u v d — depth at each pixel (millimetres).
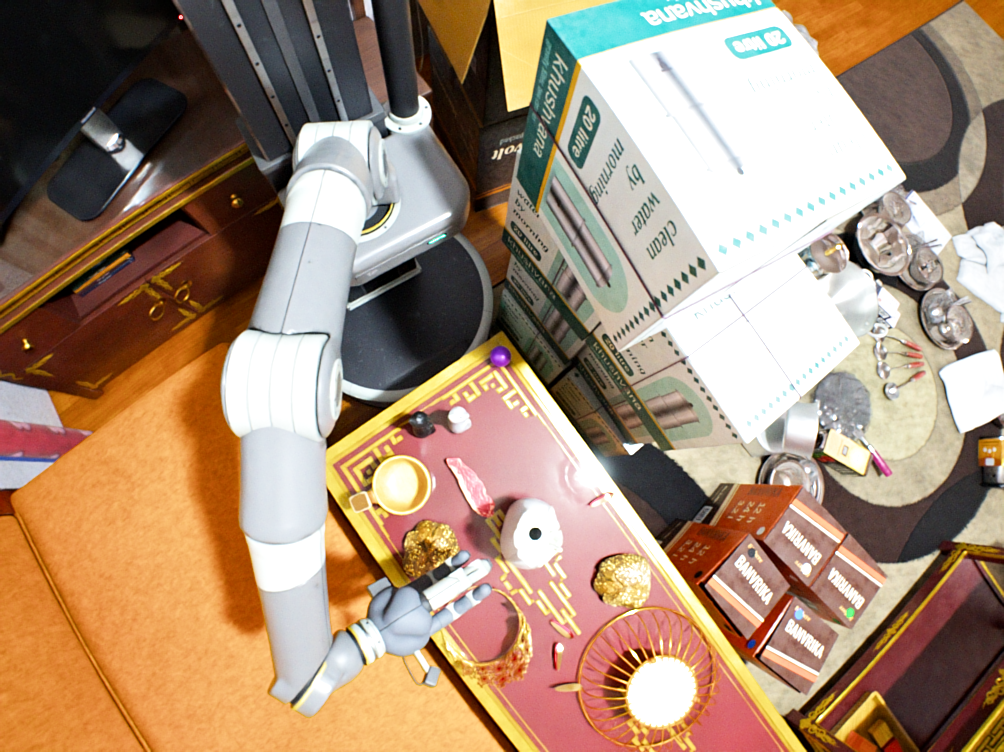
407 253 792
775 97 438
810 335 699
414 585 704
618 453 1361
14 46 689
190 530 1019
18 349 1054
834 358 696
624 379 922
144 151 978
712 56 440
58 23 726
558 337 1206
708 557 1173
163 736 917
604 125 439
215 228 1223
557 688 860
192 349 1540
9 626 797
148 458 1043
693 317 687
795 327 699
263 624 993
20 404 1303
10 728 700
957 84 2125
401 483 917
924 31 2185
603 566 909
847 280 1650
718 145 416
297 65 573
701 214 400
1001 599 1466
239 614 993
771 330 695
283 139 679
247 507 411
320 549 458
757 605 1080
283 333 427
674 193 402
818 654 1071
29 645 810
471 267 1396
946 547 1573
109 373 1411
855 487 1627
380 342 1331
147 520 1014
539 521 782
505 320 1508
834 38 2100
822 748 1320
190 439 1061
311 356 403
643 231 468
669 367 737
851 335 706
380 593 641
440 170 786
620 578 885
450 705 995
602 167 481
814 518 1146
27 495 996
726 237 398
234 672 965
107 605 965
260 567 432
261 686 964
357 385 1303
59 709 785
